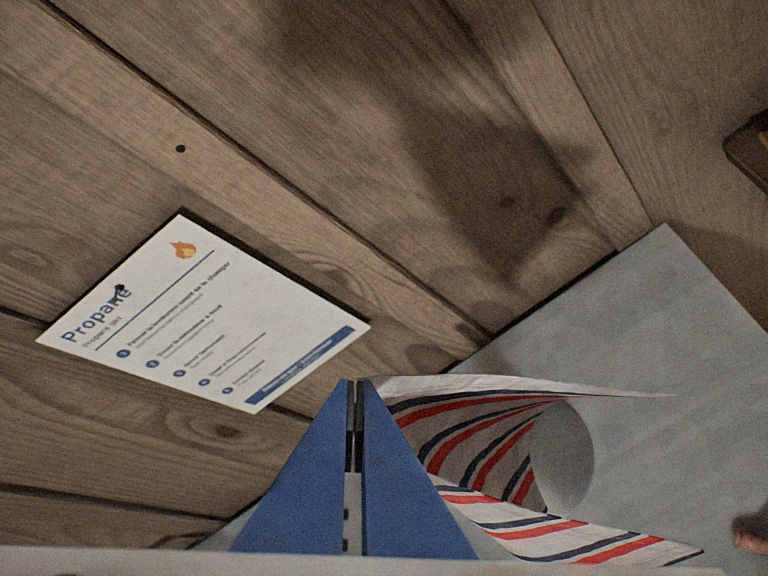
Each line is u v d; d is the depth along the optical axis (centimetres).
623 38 45.5
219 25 35.1
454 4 38.1
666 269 60.5
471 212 53.3
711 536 50.8
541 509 41.3
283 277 49.5
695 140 56.5
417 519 14.7
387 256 53.6
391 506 15.1
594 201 56.5
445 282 59.0
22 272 42.3
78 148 37.4
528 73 43.7
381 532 14.2
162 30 34.3
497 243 57.5
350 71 39.9
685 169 59.1
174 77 36.3
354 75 40.2
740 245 73.1
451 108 44.7
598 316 62.3
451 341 65.0
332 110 41.5
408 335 63.1
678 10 45.3
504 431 36.3
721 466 52.2
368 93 41.5
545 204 55.8
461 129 46.4
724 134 57.3
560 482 55.8
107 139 37.6
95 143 37.5
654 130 53.7
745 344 54.6
